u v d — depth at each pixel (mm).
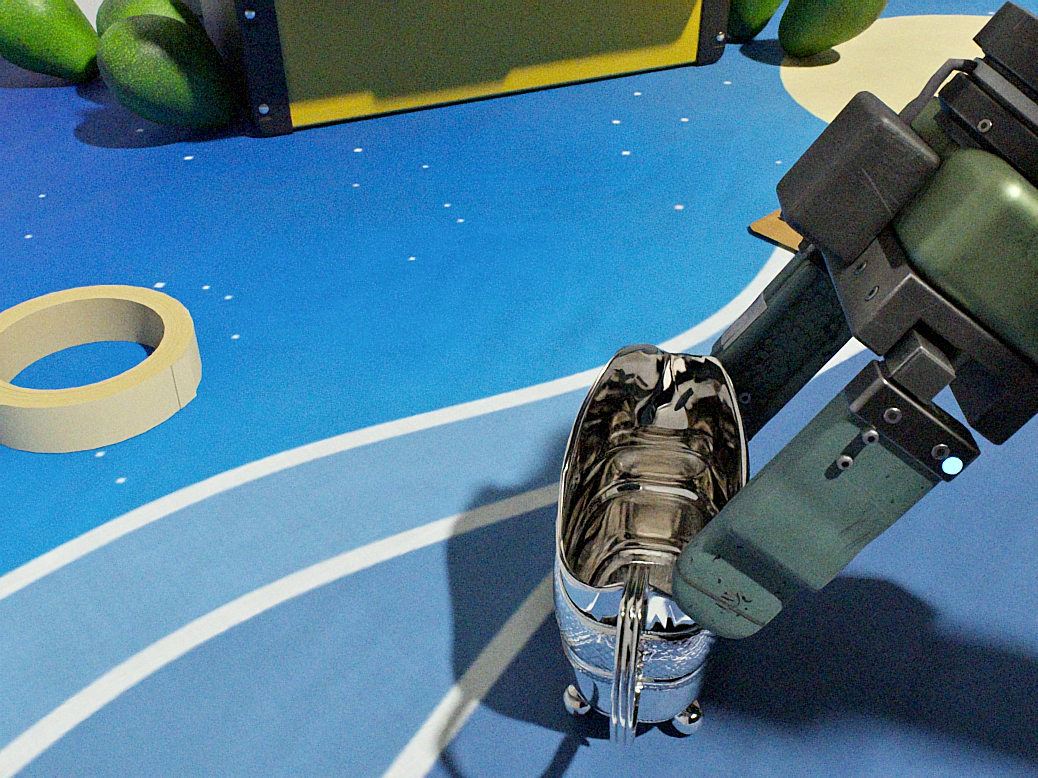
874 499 277
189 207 675
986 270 259
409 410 506
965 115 277
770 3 879
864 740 359
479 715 369
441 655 390
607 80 839
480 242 634
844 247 293
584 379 524
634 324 562
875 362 270
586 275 602
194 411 507
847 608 405
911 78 834
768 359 373
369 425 497
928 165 281
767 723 365
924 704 370
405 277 603
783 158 722
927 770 350
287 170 716
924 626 398
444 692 376
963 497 453
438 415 502
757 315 367
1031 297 260
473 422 498
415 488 462
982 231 255
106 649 394
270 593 415
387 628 400
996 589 412
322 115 765
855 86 823
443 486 463
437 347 547
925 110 316
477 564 426
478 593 413
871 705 370
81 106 809
